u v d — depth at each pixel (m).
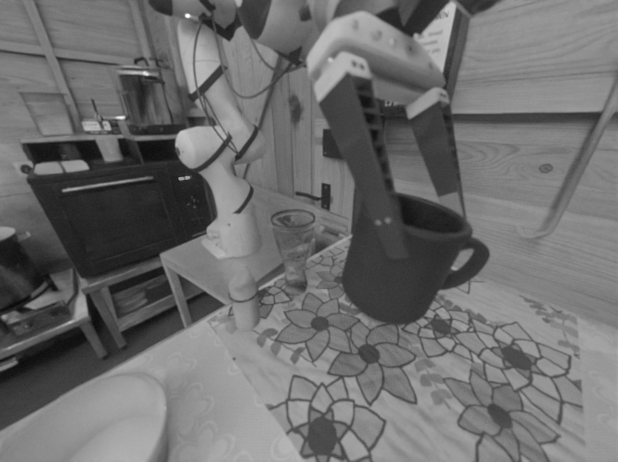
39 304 1.259
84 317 1.183
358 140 0.140
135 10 1.483
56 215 1.023
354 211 0.736
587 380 0.278
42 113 1.131
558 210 0.386
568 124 0.397
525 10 0.392
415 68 0.175
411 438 0.228
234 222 0.700
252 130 0.659
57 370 1.286
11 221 1.379
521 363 0.296
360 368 0.291
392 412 0.248
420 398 0.260
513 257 0.511
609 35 0.343
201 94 0.558
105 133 1.255
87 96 1.477
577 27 0.360
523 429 0.234
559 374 0.283
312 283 0.440
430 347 0.317
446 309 0.380
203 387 0.272
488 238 0.534
